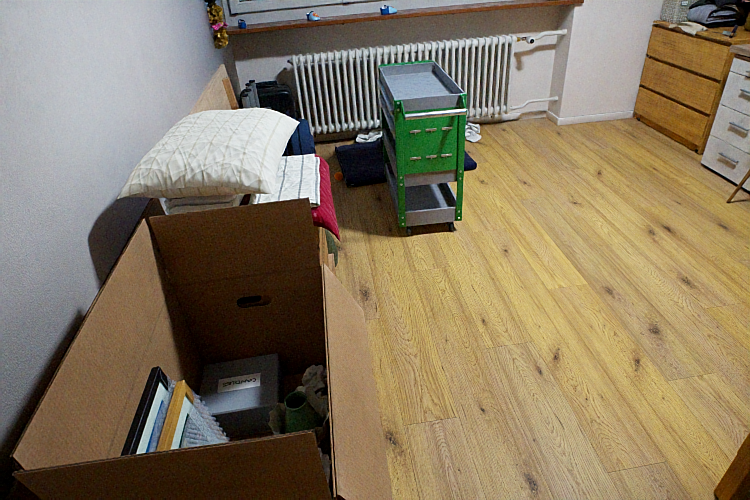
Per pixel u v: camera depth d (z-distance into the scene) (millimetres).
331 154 3771
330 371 890
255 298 1321
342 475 730
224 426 1196
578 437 1584
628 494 1412
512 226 2709
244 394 1205
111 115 1371
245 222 1103
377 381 1847
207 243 1119
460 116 2325
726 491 1335
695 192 2892
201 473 602
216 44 2911
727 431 1555
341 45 3636
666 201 2826
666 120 3574
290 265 1175
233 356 1317
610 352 1883
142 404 905
